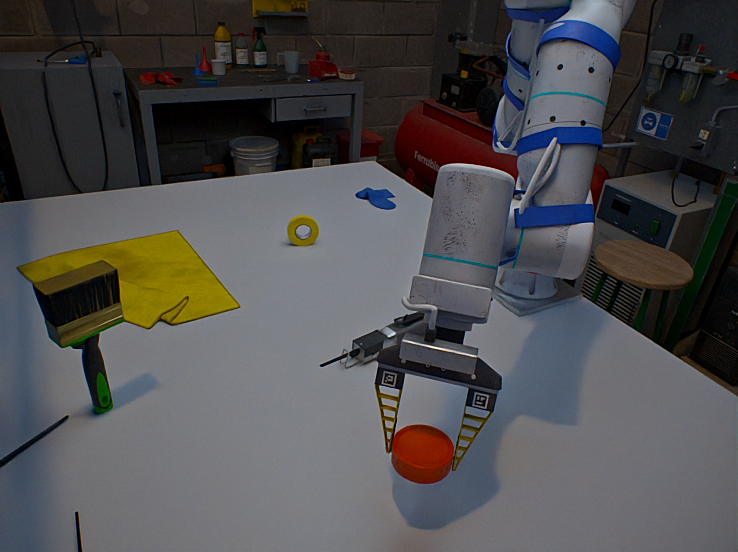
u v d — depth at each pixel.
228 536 0.748
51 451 0.853
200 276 1.315
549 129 0.746
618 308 2.490
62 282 0.795
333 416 0.952
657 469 0.893
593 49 0.743
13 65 2.545
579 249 0.745
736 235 2.531
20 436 0.874
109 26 2.974
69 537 0.734
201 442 0.885
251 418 0.936
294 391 0.999
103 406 0.920
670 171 2.586
